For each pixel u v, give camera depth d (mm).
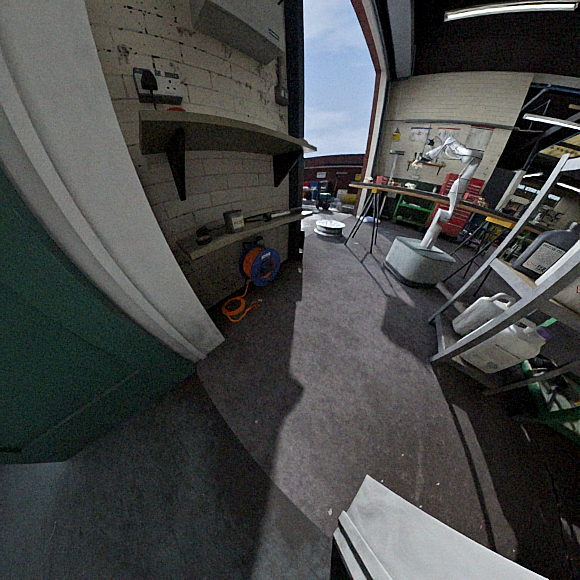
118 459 230
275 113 495
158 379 398
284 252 1213
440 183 1602
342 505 173
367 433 316
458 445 184
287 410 419
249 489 229
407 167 1895
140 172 313
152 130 189
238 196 647
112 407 280
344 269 1111
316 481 236
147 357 334
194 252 400
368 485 188
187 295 411
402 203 2148
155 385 396
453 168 1295
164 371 405
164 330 391
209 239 444
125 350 273
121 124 198
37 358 116
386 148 1951
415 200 2139
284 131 594
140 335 295
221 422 389
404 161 1867
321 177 5740
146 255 271
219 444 331
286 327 717
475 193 1111
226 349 633
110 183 156
